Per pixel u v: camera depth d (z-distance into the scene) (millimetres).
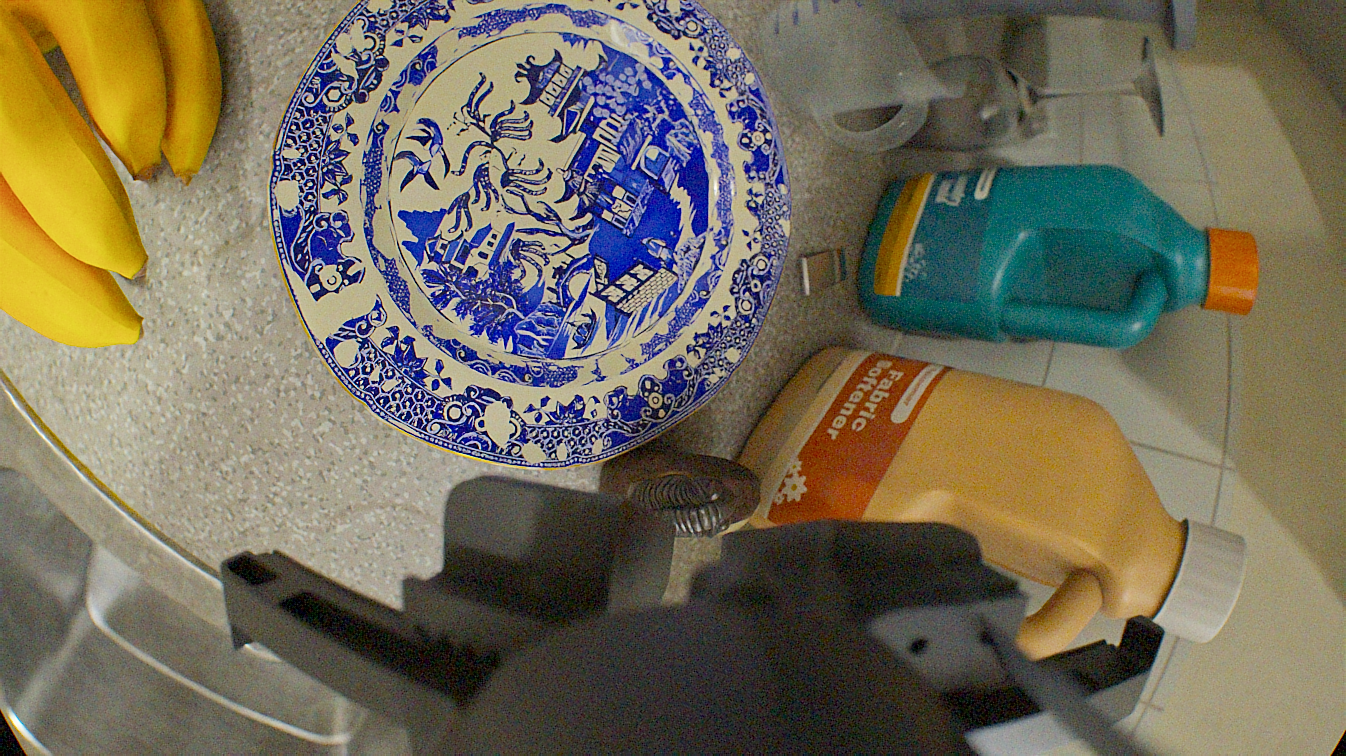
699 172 220
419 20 123
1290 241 110
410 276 154
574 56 172
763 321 238
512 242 175
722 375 229
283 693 241
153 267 91
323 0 108
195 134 81
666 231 215
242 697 211
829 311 305
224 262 112
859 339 332
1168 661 94
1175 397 168
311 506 144
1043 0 183
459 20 133
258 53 99
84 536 113
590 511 60
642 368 210
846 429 230
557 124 175
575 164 184
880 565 57
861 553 58
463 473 184
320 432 145
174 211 93
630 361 209
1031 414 166
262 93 106
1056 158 348
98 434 76
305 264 119
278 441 134
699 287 227
